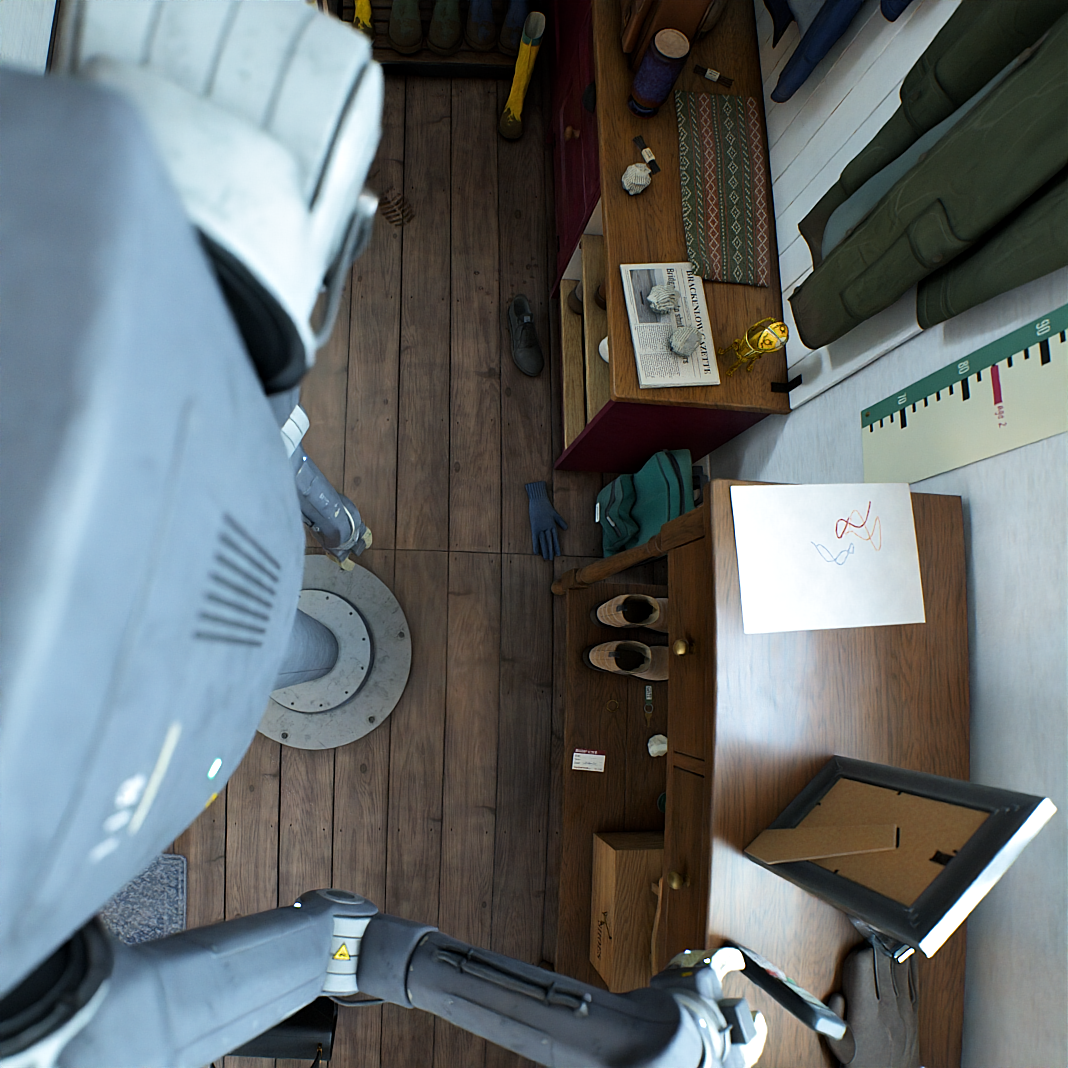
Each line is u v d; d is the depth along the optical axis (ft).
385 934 1.781
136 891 4.729
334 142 0.627
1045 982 1.922
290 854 4.770
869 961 2.098
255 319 0.691
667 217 3.524
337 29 0.595
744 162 3.517
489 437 4.975
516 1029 1.428
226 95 0.571
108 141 0.380
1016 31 1.845
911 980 2.106
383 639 4.712
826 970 2.174
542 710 4.843
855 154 2.830
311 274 0.696
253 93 0.573
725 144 3.528
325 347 5.018
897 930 1.479
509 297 5.053
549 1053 1.370
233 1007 1.174
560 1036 1.360
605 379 4.125
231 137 0.547
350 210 0.741
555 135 4.812
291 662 2.159
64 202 0.377
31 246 0.375
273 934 1.446
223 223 0.555
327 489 2.796
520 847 4.778
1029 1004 1.969
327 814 4.791
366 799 4.799
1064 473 1.935
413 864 4.770
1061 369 1.935
